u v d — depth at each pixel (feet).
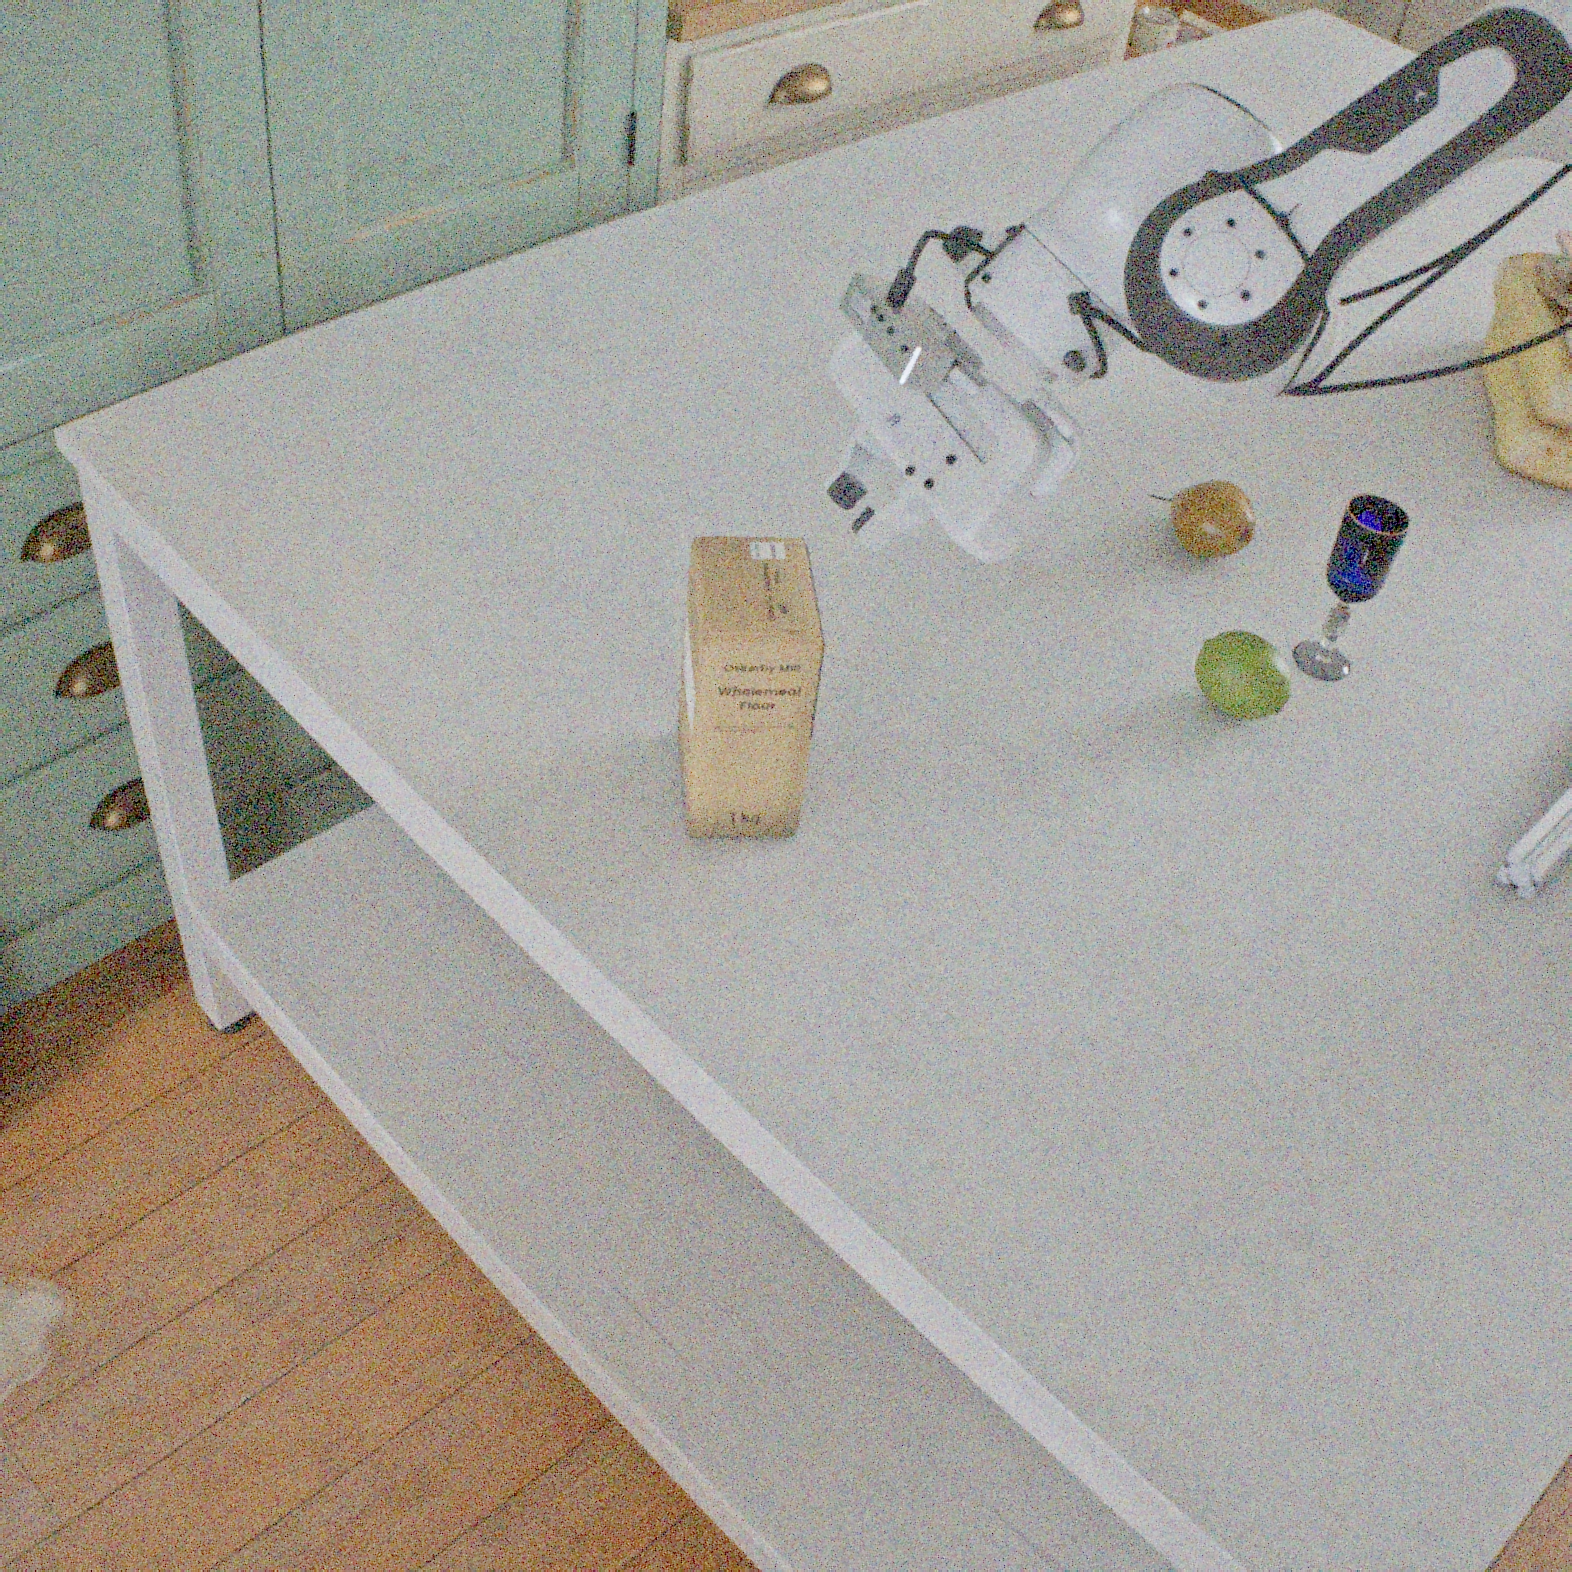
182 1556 4.869
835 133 7.015
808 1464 4.548
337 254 5.397
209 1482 5.049
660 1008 3.344
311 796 6.774
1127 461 4.834
